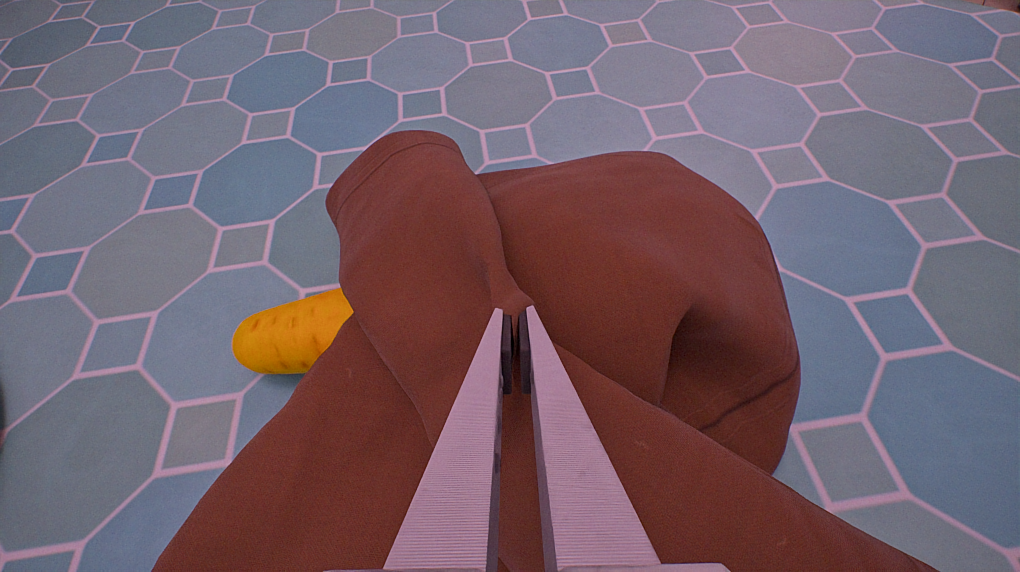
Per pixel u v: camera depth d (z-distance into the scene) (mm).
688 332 130
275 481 128
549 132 232
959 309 167
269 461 129
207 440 157
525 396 122
